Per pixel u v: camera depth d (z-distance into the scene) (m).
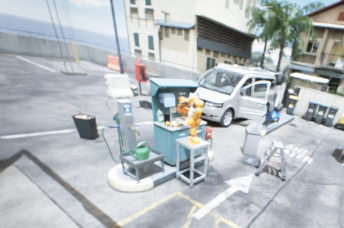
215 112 6.236
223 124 6.693
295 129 8.456
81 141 4.249
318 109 9.958
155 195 3.171
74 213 2.581
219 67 7.349
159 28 14.144
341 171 5.395
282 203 3.608
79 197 2.839
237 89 6.573
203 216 2.957
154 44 15.760
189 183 3.624
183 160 3.850
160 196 3.172
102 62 14.534
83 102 6.504
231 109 6.921
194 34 13.014
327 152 6.576
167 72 12.062
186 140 3.270
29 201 2.616
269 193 3.816
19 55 11.987
